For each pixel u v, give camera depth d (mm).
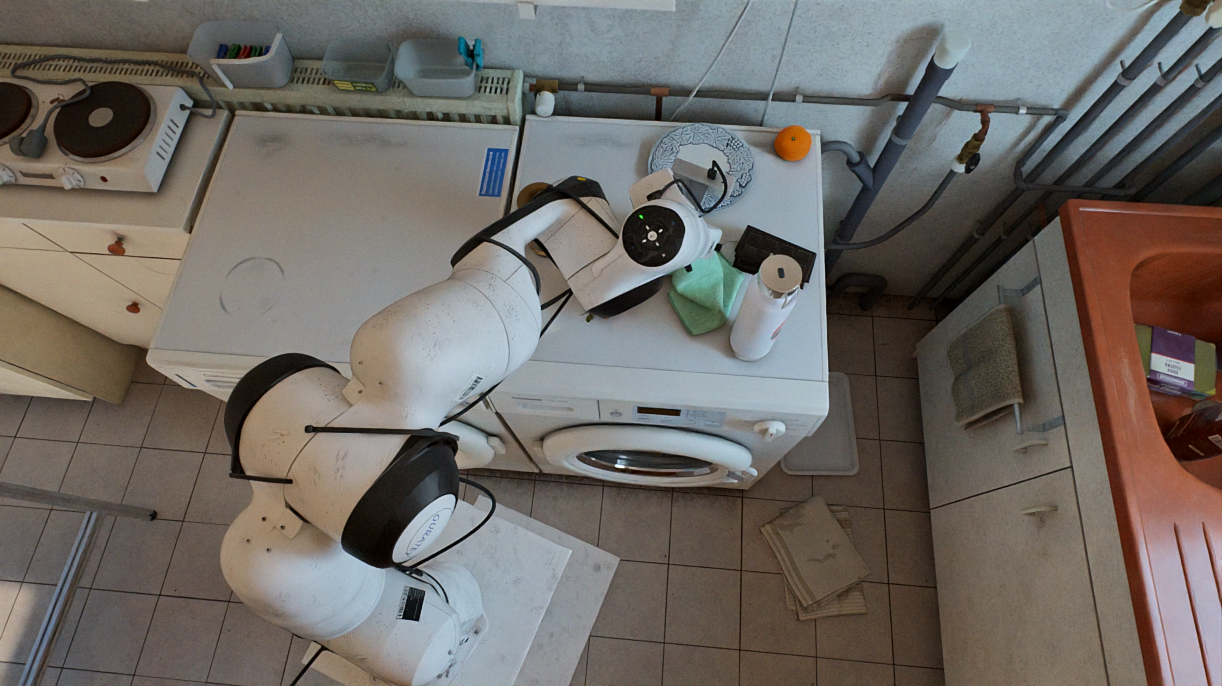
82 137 1228
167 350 1153
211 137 1320
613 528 1847
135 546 1858
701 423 1181
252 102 1345
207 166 1300
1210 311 1341
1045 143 1393
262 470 521
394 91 1285
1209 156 1387
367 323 528
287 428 510
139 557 1847
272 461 511
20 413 2013
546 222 730
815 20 1155
